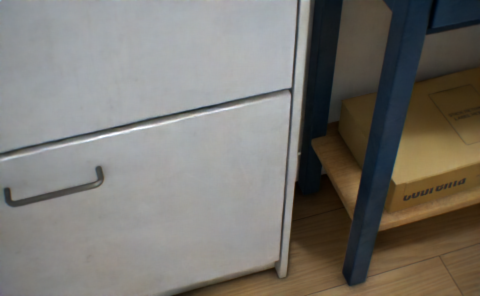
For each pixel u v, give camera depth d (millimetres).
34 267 1169
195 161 1104
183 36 918
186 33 916
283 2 930
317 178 1572
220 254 1316
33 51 860
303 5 944
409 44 969
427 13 936
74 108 948
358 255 1353
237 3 907
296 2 937
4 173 992
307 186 1582
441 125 1367
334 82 1444
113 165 1052
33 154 984
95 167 1043
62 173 1030
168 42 918
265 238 1325
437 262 1476
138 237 1199
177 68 955
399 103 1056
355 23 1342
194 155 1093
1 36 830
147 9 870
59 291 1241
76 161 1021
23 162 989
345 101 1415
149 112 997
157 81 960
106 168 1052
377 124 1106
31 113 930
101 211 1119
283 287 1437
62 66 891
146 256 1246
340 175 1396
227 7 907
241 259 1351
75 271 1213
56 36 855
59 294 1248
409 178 1273
